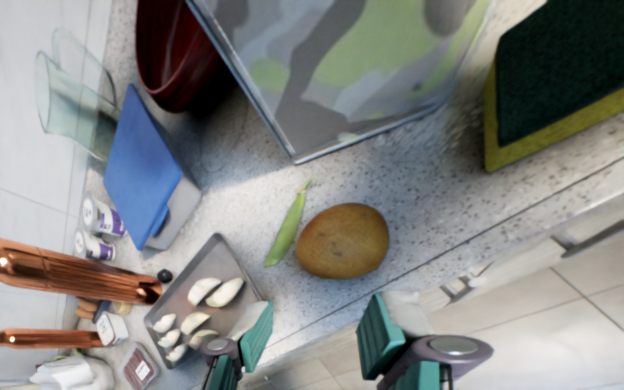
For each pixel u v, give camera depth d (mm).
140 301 394
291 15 105
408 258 171
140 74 236
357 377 879
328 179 191
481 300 611
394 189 166
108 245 457
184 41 231
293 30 110
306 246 173
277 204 225
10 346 499
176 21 227
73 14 245
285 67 127
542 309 549
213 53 194
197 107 255
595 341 513
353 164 178
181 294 362
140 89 305
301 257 183
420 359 53
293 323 249
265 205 234
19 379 1106
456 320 654
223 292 272
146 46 234
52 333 541
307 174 201
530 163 127
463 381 679
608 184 114
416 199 160
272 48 119
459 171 144
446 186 149
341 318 214
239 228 261
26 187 378
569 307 524
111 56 272
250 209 246
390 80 128
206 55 194
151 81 248
